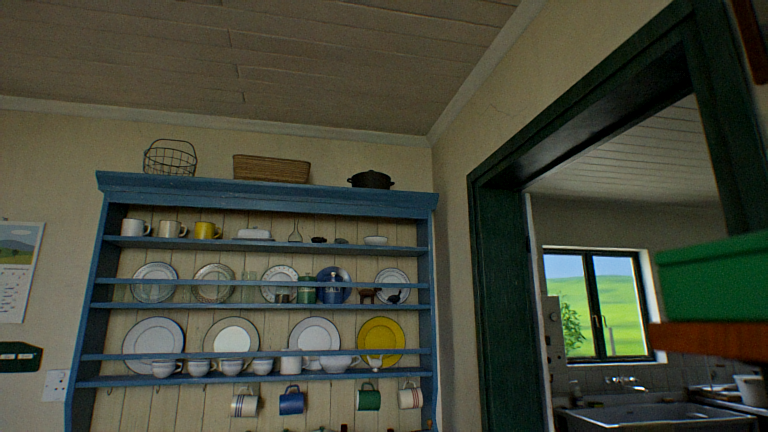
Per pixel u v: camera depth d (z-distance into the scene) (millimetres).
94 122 1890
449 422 1783
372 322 1892
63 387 1560
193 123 1976
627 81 893
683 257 439
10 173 1758
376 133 2144
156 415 1628
